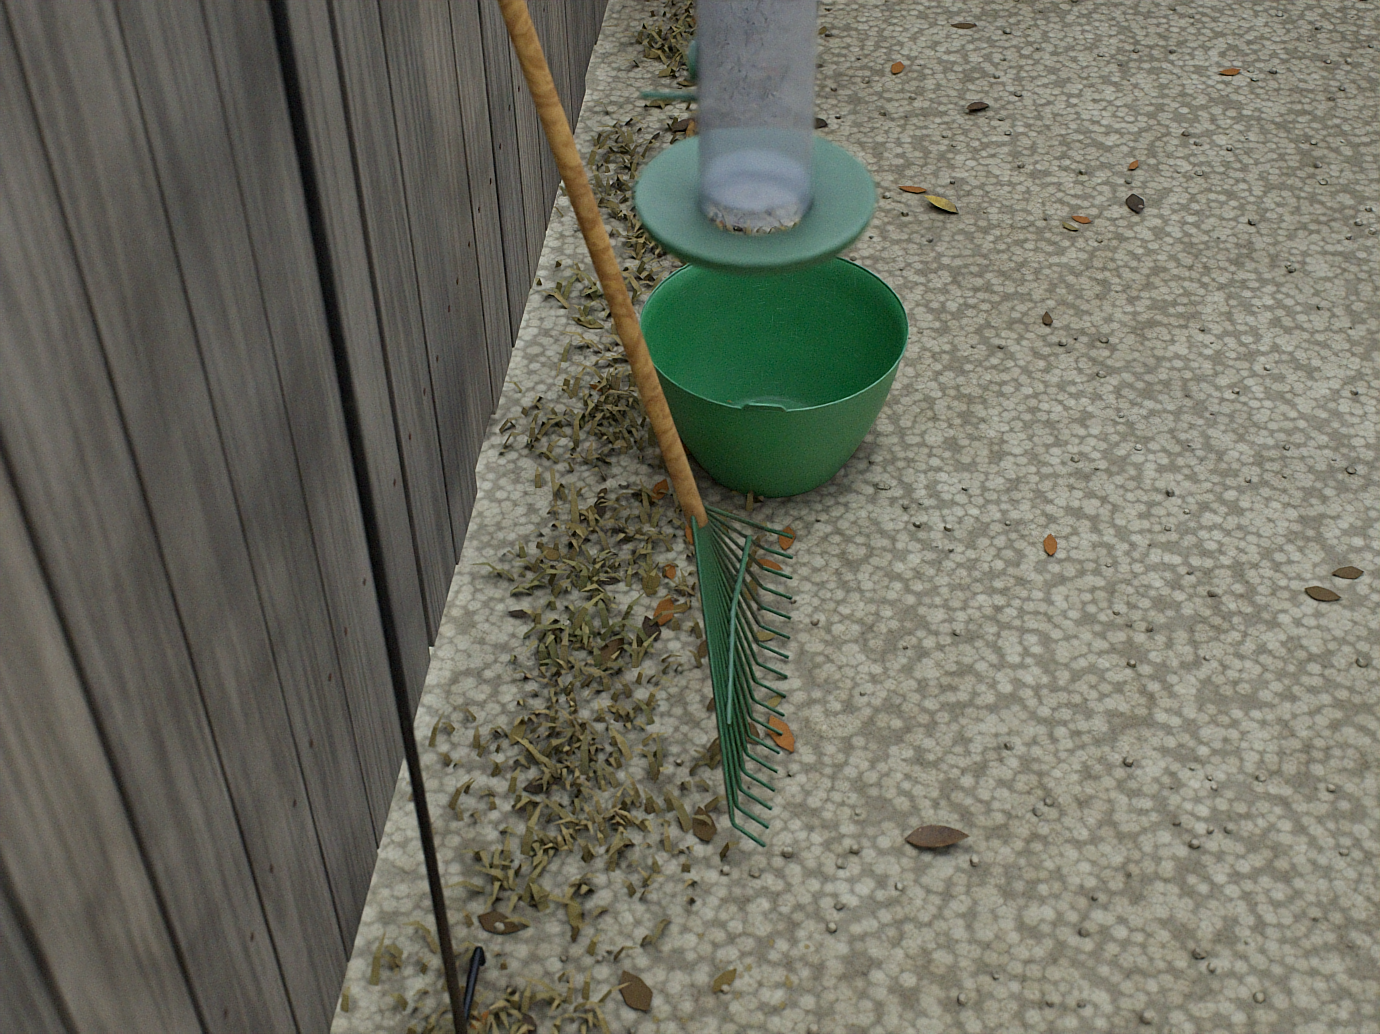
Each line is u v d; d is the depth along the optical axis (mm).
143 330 1301
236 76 1467
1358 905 2058
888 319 2535
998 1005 1974
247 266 1516
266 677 1626
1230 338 2779
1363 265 2905
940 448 2612
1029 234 2978
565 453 2617
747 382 2678
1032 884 2084
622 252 2959
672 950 2029
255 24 1504
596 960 2019
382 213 1919
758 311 2644
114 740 1288
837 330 2623
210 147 1415
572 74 3089
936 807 2163
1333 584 2411
